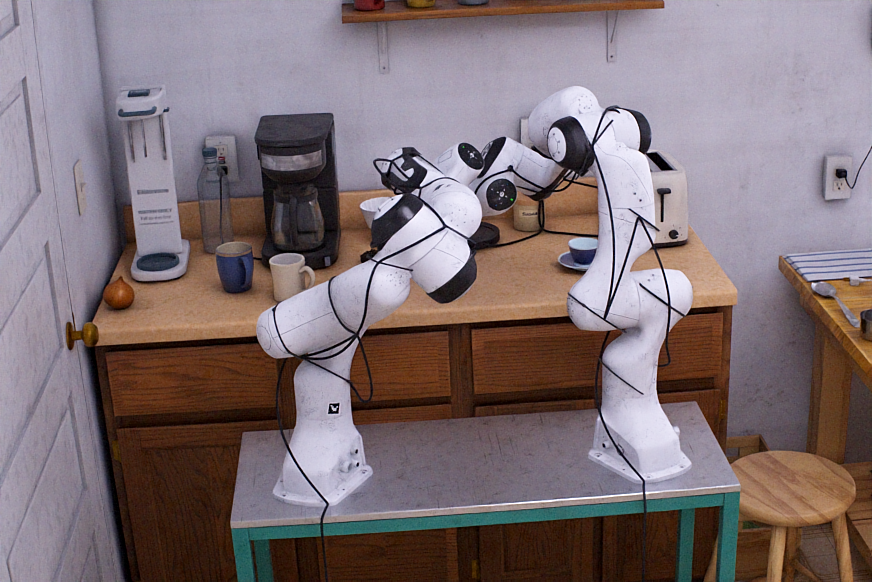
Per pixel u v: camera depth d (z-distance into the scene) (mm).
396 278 2440
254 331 3110
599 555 3435
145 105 3205
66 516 2831
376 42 3534
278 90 3560
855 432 4059
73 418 2980
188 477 3254
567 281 3259
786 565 3362
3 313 2438
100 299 3342
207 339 3146
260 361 3152
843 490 3047
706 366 3243
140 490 3250
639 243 2636
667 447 2713
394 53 3548
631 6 3357
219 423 3203
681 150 3700
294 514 2631
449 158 2845
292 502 2667
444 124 3626
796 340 3932
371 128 3615
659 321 2685
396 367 3183
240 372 3158
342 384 2695
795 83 3656
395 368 3184
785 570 3374
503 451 2842
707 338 3217
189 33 3488
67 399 2912
